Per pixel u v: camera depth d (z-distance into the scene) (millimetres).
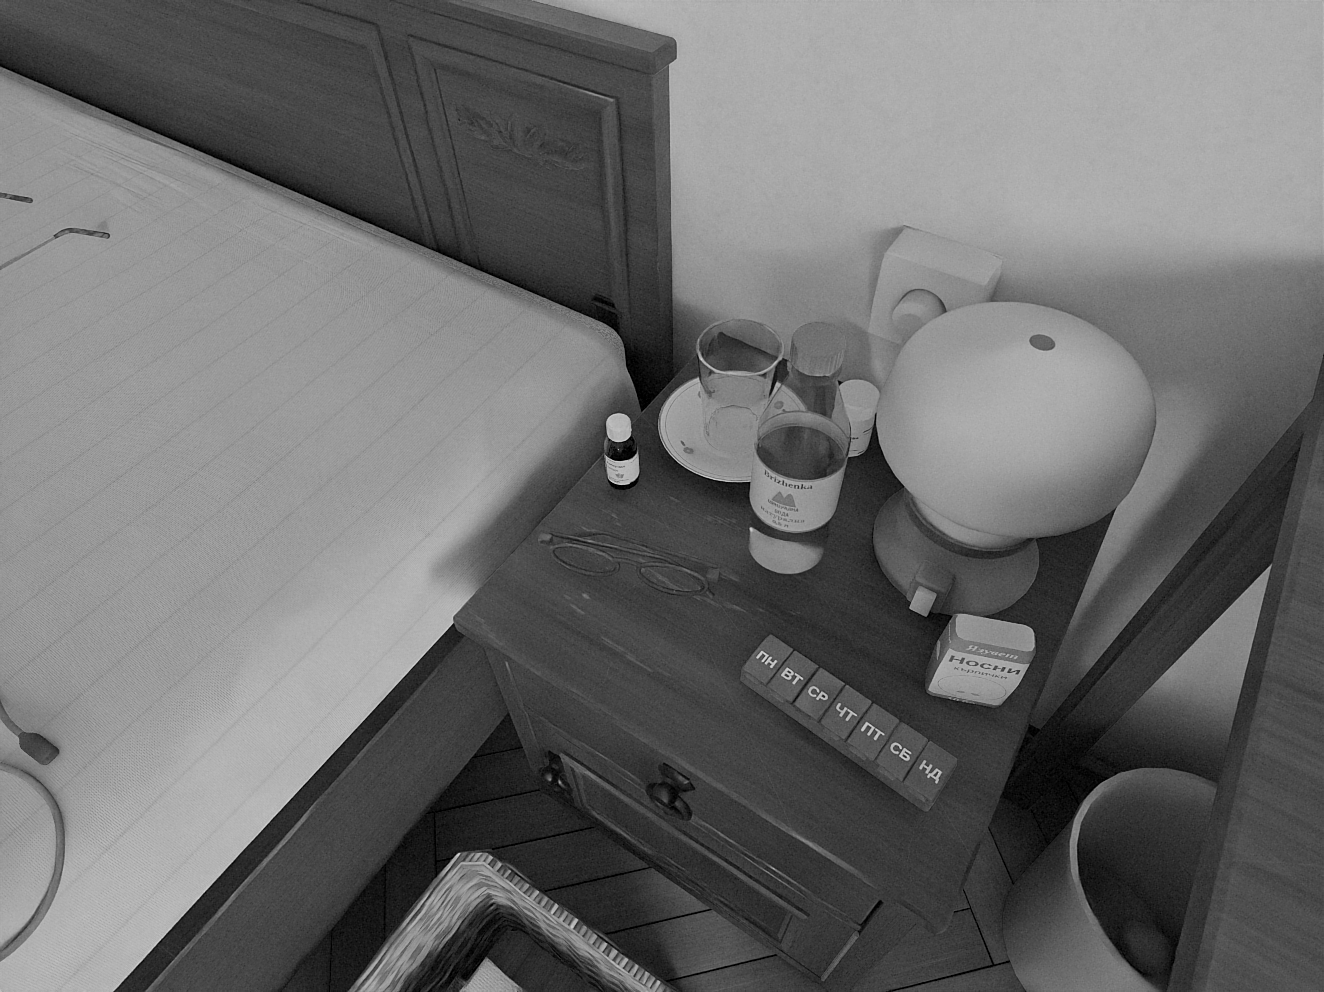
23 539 679
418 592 688
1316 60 461
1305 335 559
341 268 897
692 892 858
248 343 826
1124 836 902
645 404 950
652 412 769
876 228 687
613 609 638
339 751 694
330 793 676
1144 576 775
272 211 969
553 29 666
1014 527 503
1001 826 1014
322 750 650
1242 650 769
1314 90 470
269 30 877
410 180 903
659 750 570
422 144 862
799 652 612
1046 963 827
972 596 614
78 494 708
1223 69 487
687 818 629
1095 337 521
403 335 827
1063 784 1044
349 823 722
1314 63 462
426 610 698
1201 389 624
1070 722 854
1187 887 879
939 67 574
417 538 687
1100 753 995
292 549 666
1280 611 356
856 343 781
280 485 709
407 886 985
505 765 1074
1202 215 545
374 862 792
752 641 619
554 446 779
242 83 970
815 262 745
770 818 540
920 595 608
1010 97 562
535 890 757
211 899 624
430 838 1019
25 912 510
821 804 543
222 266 906
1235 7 465
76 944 531
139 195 997
